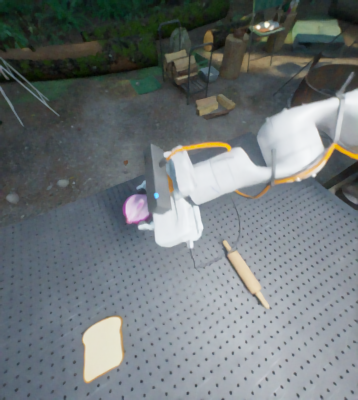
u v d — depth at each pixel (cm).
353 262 57.8
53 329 48.9
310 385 43.5
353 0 365.8
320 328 48.8
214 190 26.8
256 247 60.2
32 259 58.6
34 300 52.5
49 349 46.8
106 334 46.9
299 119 21.3
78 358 45.7
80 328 48.7
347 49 307.3
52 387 43.5
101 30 318.1
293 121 21.5
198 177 26.6
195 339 47.1
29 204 159.7
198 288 53.5
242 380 43.5
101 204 69.8
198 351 45.9
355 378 44.4
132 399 42.1
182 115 233.9
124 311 50.5
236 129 217.2
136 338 47.3
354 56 305.4
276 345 46.7
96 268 56.8
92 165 185.9
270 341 47.1
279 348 46.6
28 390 43.5
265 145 24.4
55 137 209.4
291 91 261.5
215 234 62.8
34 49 254.5
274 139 22.9
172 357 45.3
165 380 43.4
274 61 313.0
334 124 22.6
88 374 43.3
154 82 275.4
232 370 44.2
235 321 49.2
